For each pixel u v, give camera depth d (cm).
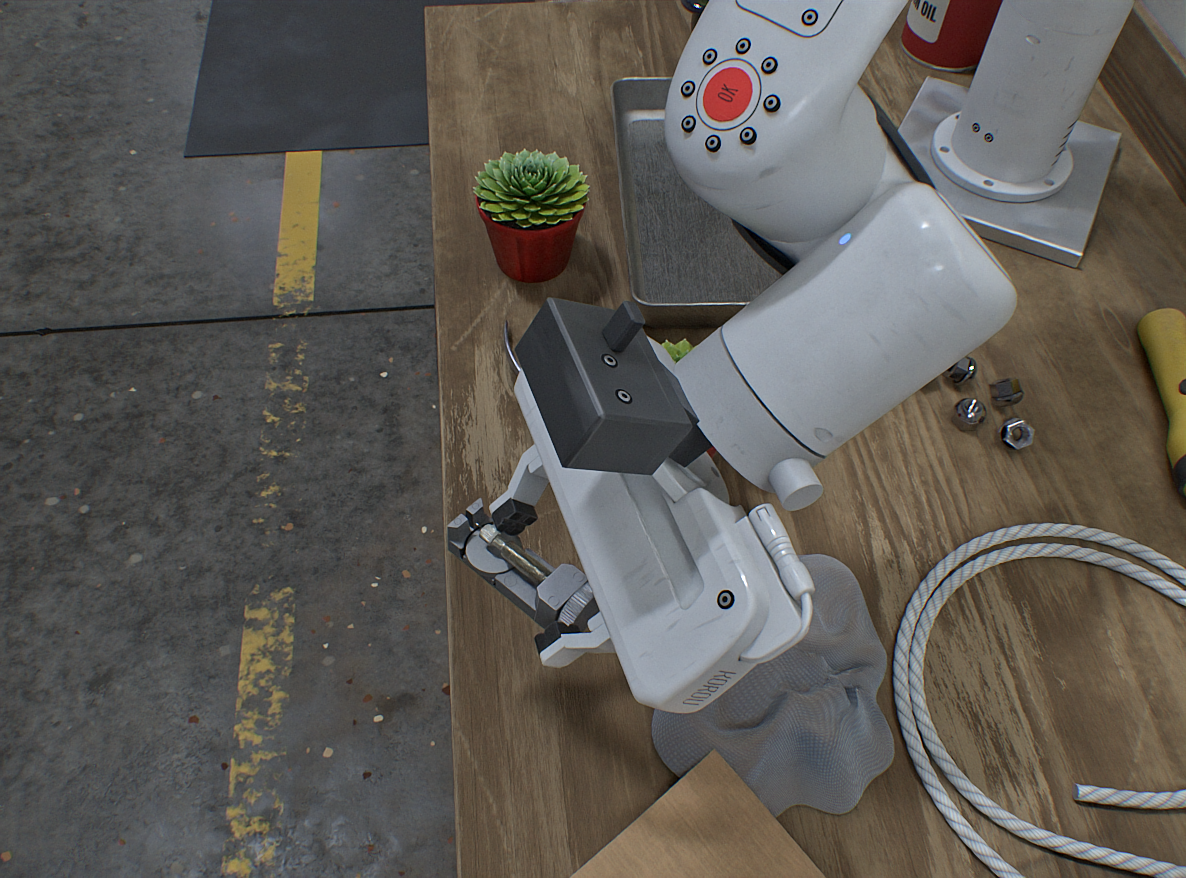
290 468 183.1
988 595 69.6
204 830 145.8
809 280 41.9
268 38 261.1
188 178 229.0
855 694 61.6
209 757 152.0
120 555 171.8
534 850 59.1
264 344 200.4
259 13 267.7
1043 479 75.5
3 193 224.7
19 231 217.7
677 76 40.6
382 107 245.2
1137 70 99.2
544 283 86.3
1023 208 90.8
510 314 84.1
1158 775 62.5
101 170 230.0
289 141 236.9
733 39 38.7
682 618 43.5
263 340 201.0
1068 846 58.9
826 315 41.0
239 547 173.3
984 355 82.6
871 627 67.1
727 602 42.2
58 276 210.1
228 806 147.8
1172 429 75.2
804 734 60.0
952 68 105.5
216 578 169.7
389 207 224.8
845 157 40.2
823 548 71.5
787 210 41.2
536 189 79.7
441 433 76.8
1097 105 103.0
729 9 39.1
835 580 68.0
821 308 41.1
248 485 180.7
